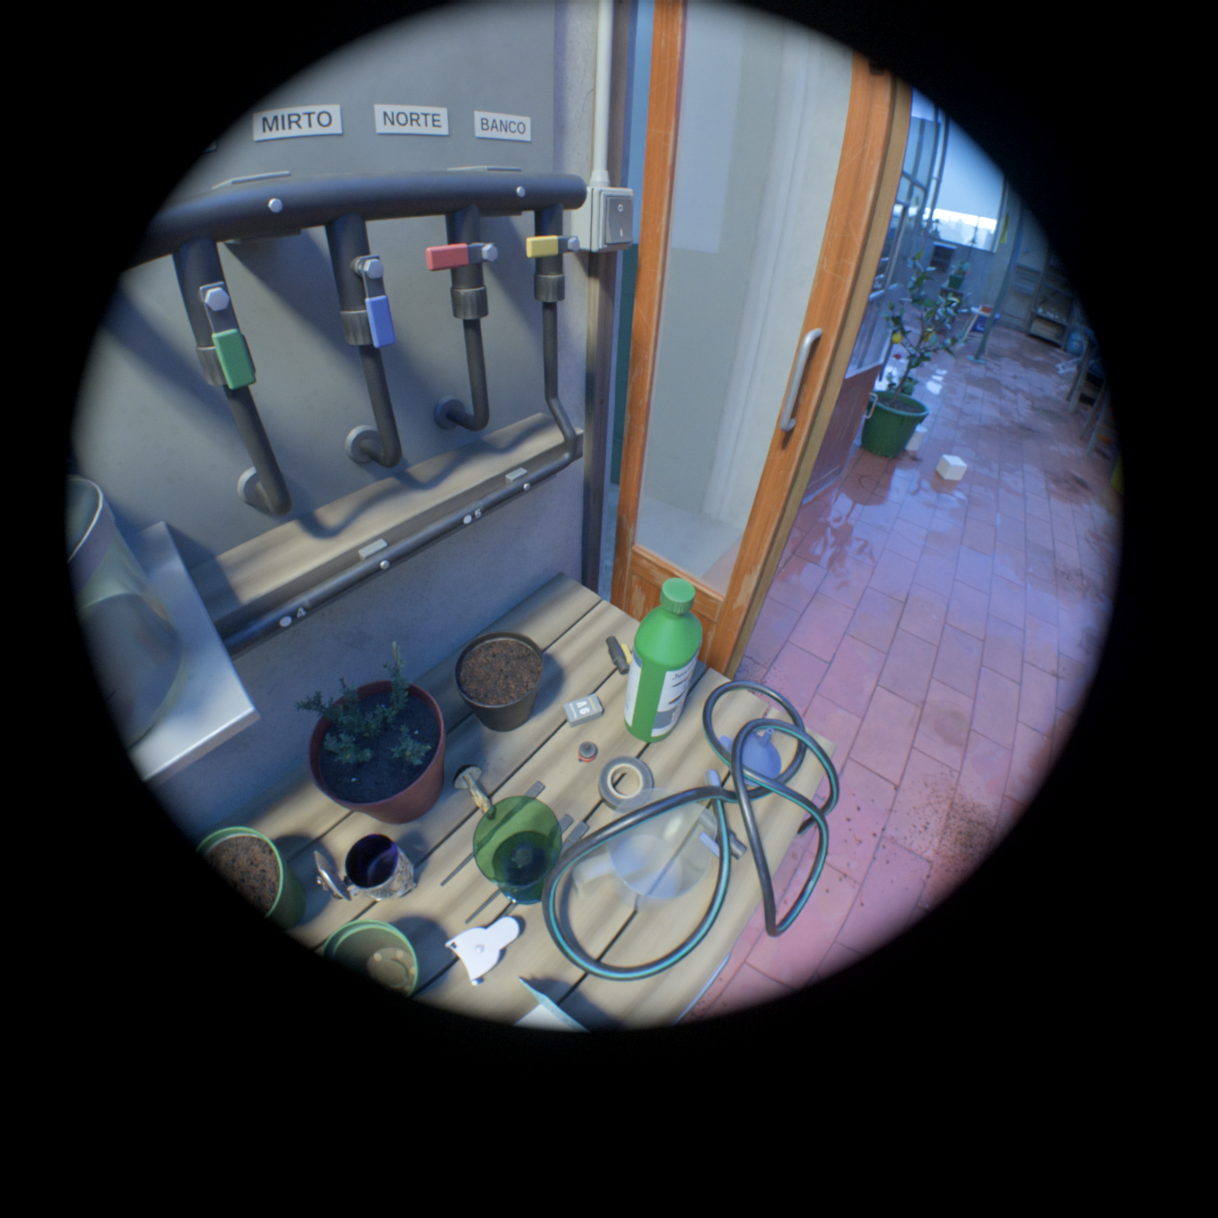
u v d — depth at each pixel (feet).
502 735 1.882
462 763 1.775
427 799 1.527
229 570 1.156
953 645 4.665
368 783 1.377
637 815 1.247
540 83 1.334
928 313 7.165
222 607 1.052
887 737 3.830
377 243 1.206
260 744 1.584
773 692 2.041
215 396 1.051
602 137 1.593
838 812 3.321
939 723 3.917
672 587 1.514
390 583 1.808
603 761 1.808
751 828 1.464
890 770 3.579
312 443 1.306
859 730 3.897
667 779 1.754
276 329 1.103
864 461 7.961
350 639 1.758
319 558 1.214
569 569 2.872
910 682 4.299
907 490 7.233
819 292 1.518
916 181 7.091
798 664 4.490
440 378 1.561
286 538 1.275
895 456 8.102
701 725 1.947
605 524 2.998
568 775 1.756
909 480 7.495
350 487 1.464
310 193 0.832
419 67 1.047
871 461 7.974
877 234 1.376
